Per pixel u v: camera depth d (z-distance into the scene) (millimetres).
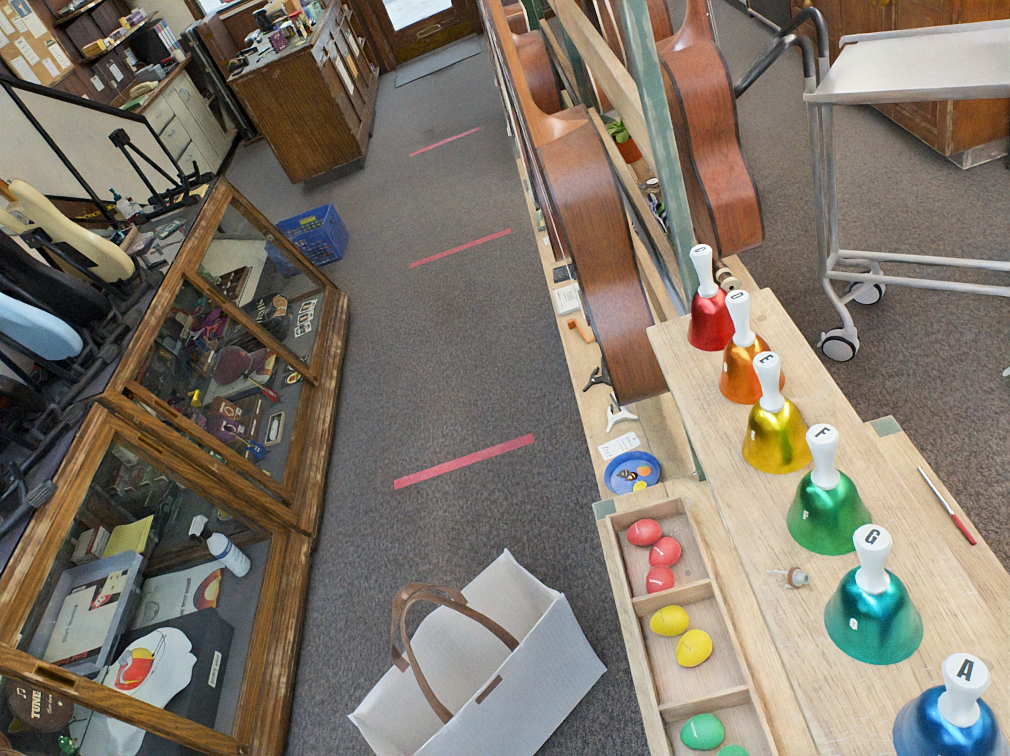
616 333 1095
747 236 955
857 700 539
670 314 1441
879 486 661
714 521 1072
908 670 541
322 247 4298
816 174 1980
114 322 2266
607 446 1497
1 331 1951
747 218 935
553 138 1028
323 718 2015
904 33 1806
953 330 2203
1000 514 1742
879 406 2101
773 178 3170
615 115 4259
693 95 856
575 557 2105
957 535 924
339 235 4224
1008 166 2639
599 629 1912
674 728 874
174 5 6343
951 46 1697
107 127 3457
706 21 857
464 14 6629
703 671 912
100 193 3240
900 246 2561
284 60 4614
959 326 2205
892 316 2335
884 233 2642
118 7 6120
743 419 776
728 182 918
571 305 1876
